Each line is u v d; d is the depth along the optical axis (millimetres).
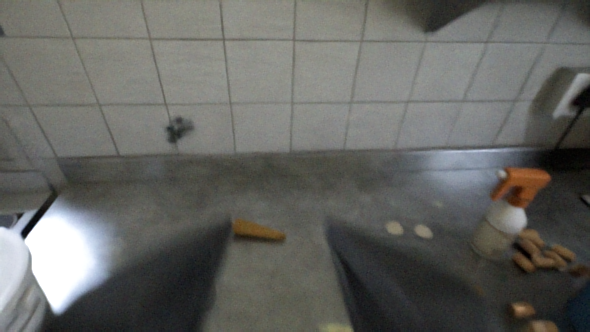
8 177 777
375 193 803
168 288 77
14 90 660
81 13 584
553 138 901
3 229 429
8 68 632
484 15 662
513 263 643
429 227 715
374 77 725
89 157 783
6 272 379
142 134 756
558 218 755
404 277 77
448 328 66
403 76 731
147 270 78
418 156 856
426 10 643
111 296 66
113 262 82
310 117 775
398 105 779
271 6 609
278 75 698
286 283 587
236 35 636
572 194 831
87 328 62
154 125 744
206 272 114
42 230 665
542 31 697
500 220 592
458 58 717
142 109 716
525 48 718
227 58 663
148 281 72
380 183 837
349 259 108
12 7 567
